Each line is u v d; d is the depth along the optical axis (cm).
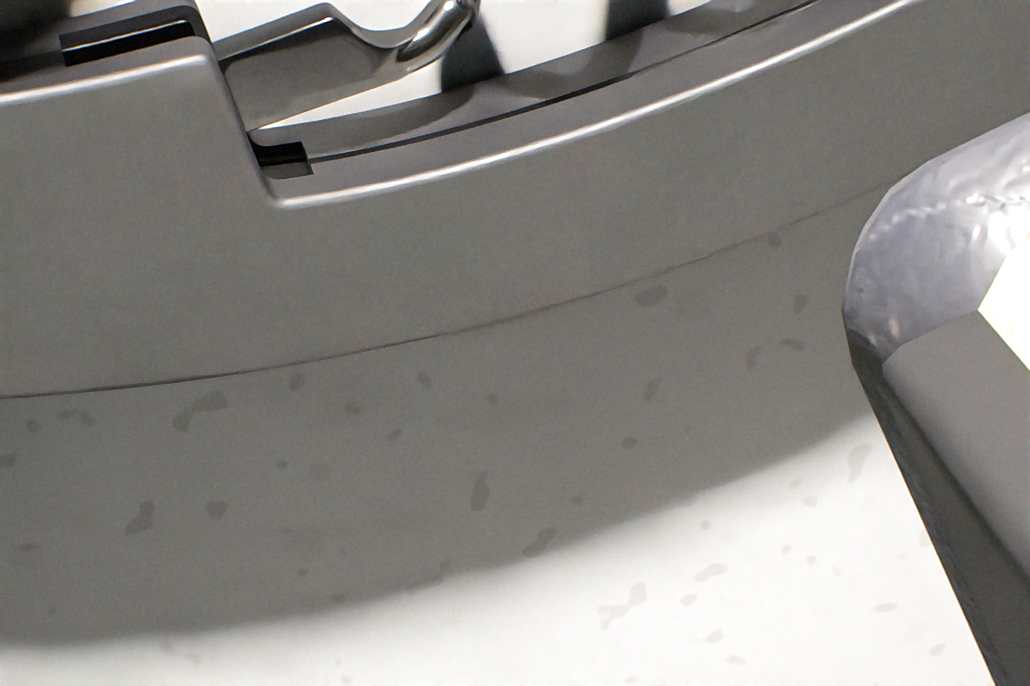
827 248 15.1
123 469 14.8
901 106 13.5
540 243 13.4
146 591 15.4
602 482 15.7
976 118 13.7
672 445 15.7
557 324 15.0
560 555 16.0
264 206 12.9
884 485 16.3
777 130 13.4
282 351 13.4
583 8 13.9
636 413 15.5
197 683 15.8
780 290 15.2
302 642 15.9
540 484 15.6
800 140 13.5
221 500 15.1
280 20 12.9
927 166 5.9
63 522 14.9
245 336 13.3
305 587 15.6
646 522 16.0
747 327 15.3
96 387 13.3
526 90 13.6
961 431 5.2
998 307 5.5
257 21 13.5
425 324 13.5
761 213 13.7
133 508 15.0
